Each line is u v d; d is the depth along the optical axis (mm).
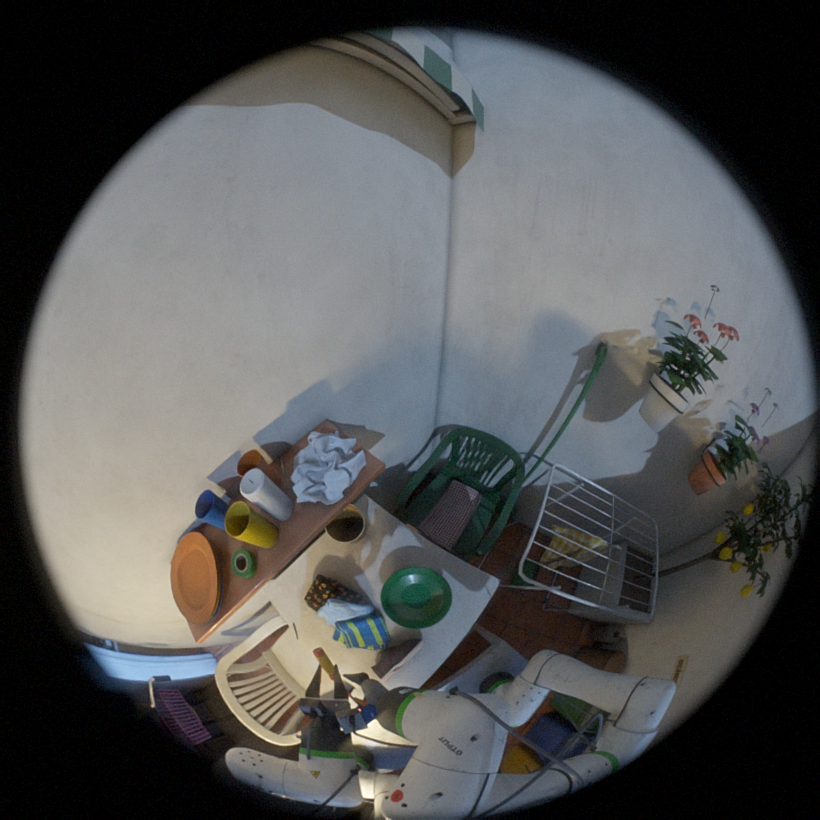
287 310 287
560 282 414
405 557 624
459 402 1051
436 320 753
